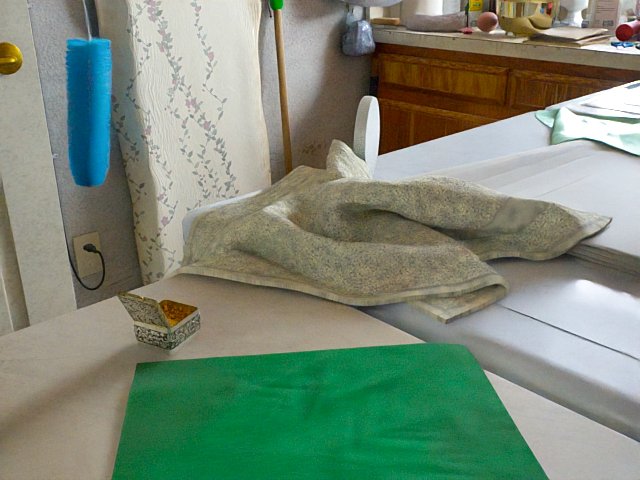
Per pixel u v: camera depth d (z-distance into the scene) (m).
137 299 0.434
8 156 1.494
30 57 1.466
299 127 2.251
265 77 2.101
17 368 0.446
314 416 0.394
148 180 1.809
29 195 1.547
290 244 0.577
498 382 0.425
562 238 0.586
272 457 0.363
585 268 0.573
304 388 0.420
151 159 1.795
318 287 0.536
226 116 1.937
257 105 2.001
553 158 0.801
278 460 0.361
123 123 1.779
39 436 0.383
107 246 1.888
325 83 2.276
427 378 0.428
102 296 1.920
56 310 1.668
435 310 0.502
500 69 2.004
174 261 1.919
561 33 1.881
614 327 0.484
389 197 0.594
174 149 1.842
